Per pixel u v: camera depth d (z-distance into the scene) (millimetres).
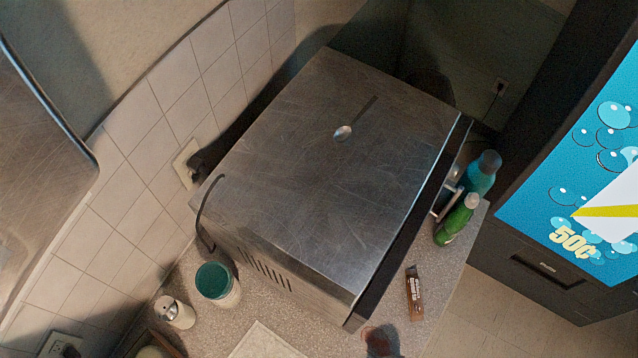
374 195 690
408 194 691
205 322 858
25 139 261
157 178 697
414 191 693
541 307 1716
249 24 709
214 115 772
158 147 656
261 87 889
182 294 887
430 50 1907
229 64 724
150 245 780
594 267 1183
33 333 518
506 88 1795
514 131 1531
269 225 667
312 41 1022
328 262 638
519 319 1697
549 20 1335
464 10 1581
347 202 685
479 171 781
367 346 834
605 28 692
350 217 672
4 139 239
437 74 1582
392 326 853
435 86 1555
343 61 834
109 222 619
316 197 689
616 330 1614
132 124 564
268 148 734
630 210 876
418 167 715
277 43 845
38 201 304
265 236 658
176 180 761
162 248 833
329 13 1020
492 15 1509
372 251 645
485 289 1775
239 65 758
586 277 1262
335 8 1036
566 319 1617
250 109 897
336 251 646
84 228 562
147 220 729
